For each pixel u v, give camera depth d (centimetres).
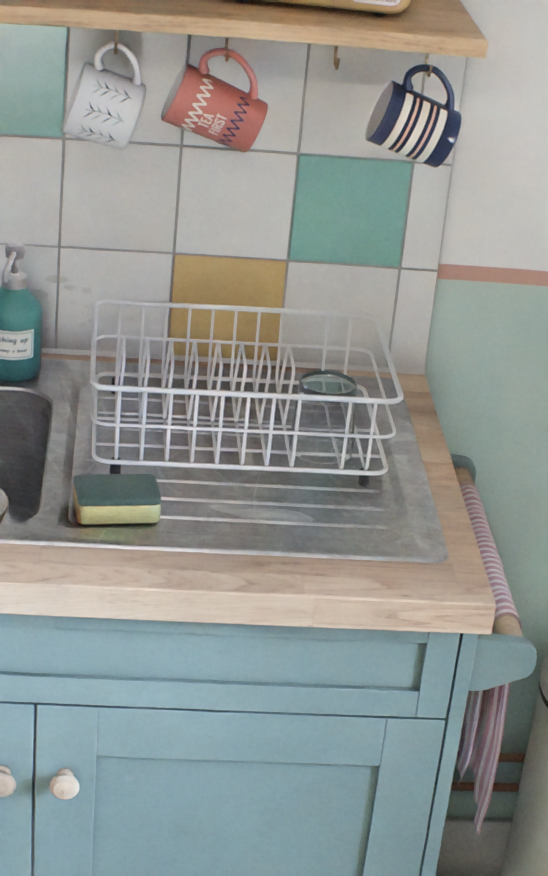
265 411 235.8
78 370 240.1
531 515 264.2
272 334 246.0
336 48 211.3
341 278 242.5
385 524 212.0
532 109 233.1
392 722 209.6
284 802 215.4
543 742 251.2
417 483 220.5
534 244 242.8
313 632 202.6
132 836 216.5
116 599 193.9
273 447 226.9
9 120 228.2
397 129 210.9
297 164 234.2
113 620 200.0
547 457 259.5
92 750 208.7
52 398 231.9
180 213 236.3
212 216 236.8
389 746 211.3
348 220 238.4
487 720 229.1
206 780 213.0
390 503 216.8
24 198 233.7
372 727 209.8
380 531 210.4
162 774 212.1
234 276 241.3
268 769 212.8
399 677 207.4
